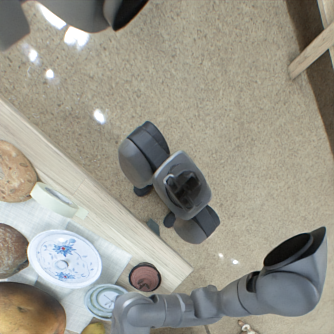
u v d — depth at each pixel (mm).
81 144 865
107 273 369
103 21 101
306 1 855
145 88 839
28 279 333
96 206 311
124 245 353
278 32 878
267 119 1032
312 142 1160
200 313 322
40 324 288
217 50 847
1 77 712
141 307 251
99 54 755
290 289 181
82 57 746
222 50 852
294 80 983
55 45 713
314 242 172
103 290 373
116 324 270
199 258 1316
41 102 770
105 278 372
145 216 1088
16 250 278
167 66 826
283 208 1317
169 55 812
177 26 779
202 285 1431
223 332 1747
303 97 1032
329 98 1071
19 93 742
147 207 1069
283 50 913
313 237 182
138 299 252
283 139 1104
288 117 1057
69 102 793
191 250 1270
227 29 825
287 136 1103
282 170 1189
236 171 1114
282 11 848
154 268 356
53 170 275
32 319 280
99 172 932
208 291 332
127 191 1004
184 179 370
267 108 1008
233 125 1001
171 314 282
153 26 761
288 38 898
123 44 760
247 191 1189
